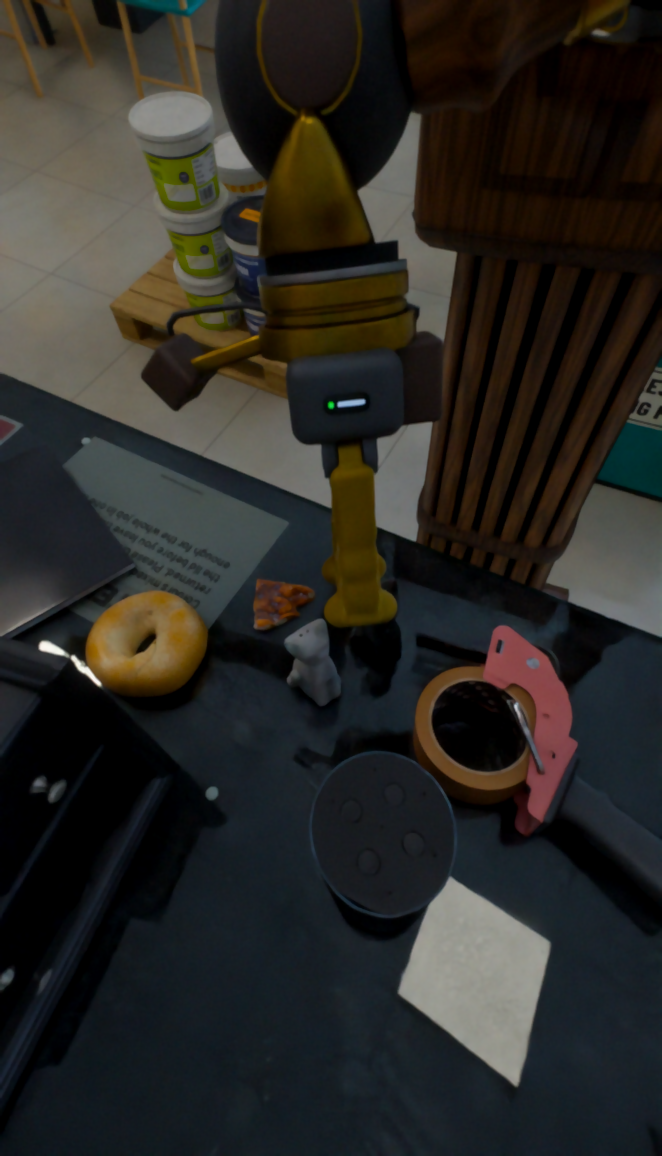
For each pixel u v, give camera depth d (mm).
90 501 733
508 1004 454
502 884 491
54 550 672
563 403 759
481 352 746
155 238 2920
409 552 664
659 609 1728
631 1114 427
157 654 557
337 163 218
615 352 688
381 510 1983
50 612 635
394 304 251
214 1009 463
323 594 642
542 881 491
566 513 924
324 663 521
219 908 494
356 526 269
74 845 499
